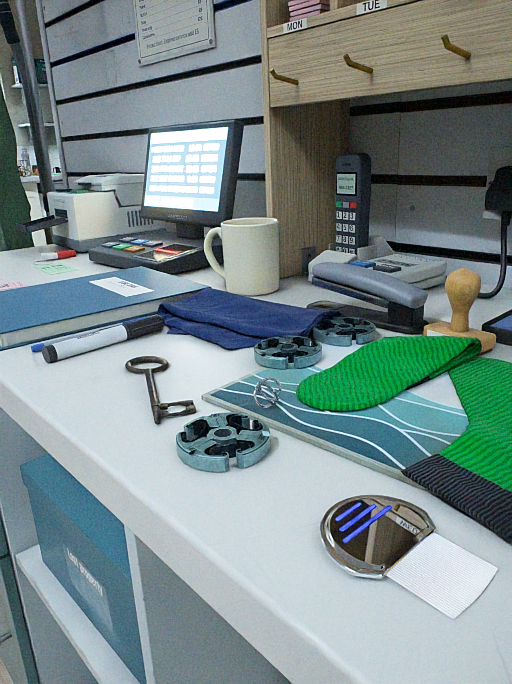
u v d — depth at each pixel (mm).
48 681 968
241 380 469
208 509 310
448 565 260
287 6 729
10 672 1095
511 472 317
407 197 819
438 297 702
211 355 541
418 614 236
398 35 583
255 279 736
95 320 641
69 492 731
